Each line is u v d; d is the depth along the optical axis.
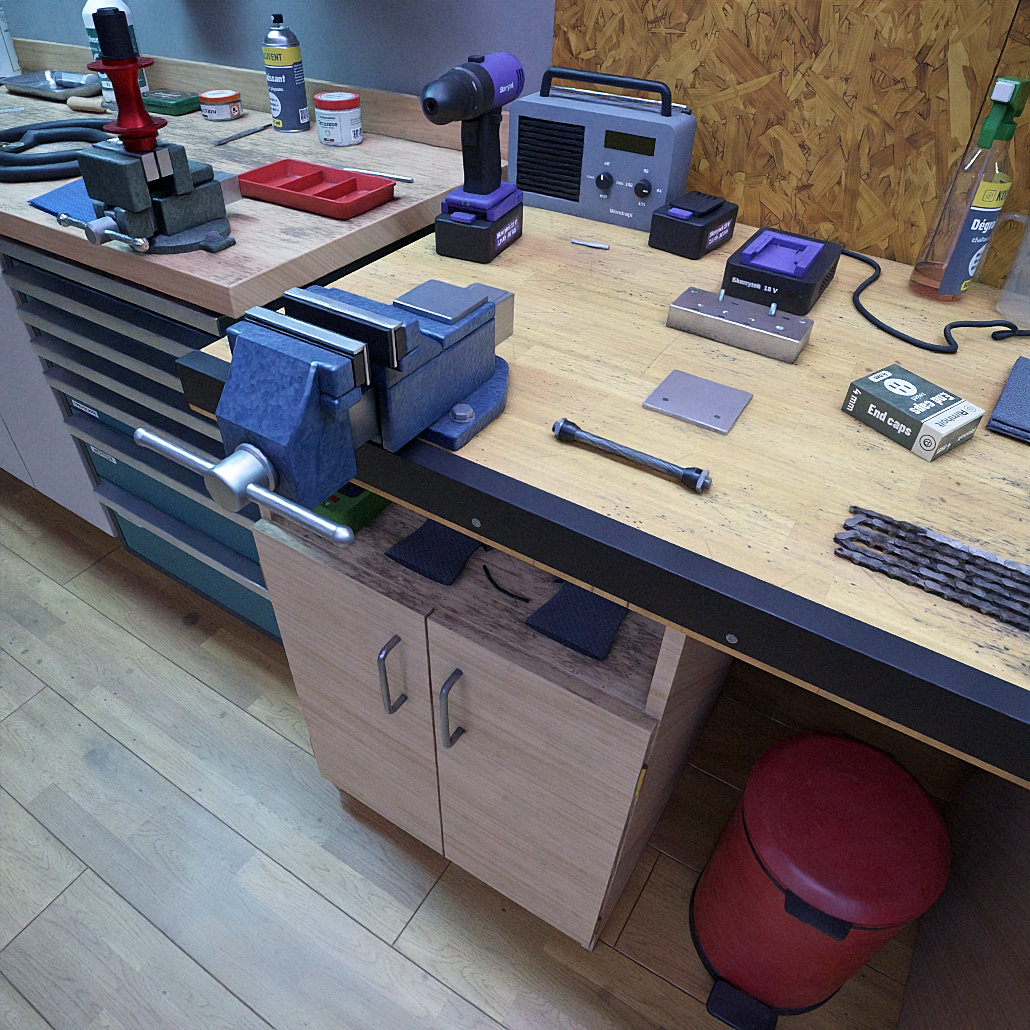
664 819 1.252
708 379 0.714
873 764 0.917
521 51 1.078
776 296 0.826
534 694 0.731
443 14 1.107
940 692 0.447
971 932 0.916
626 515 0.558
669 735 0.808
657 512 0.562
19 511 1.779
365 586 0.790
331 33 1.226
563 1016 1.022
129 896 1.119
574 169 1.006
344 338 0.480
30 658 1.451
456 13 1.095
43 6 1.556
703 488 0.585
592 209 1.025
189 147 1.191
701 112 0.994
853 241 0.984
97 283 0.972
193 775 1.280
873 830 0.842
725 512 0.565
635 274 0.896
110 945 1.064
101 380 1.122
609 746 0.712
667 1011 1.030
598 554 0.542
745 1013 0.992
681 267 0.919
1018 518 0.572
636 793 0.735
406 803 1.086
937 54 0.819
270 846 1.192
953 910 1.011
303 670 1.009
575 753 0.753
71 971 1.033
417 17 1.131
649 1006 1.035
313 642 0.940
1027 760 0.440
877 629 0.478
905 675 0.455
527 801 0.871
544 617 0.749
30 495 1.826
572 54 1.040
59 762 1.284
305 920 1.107
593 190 1.008
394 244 1.028
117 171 0.769
